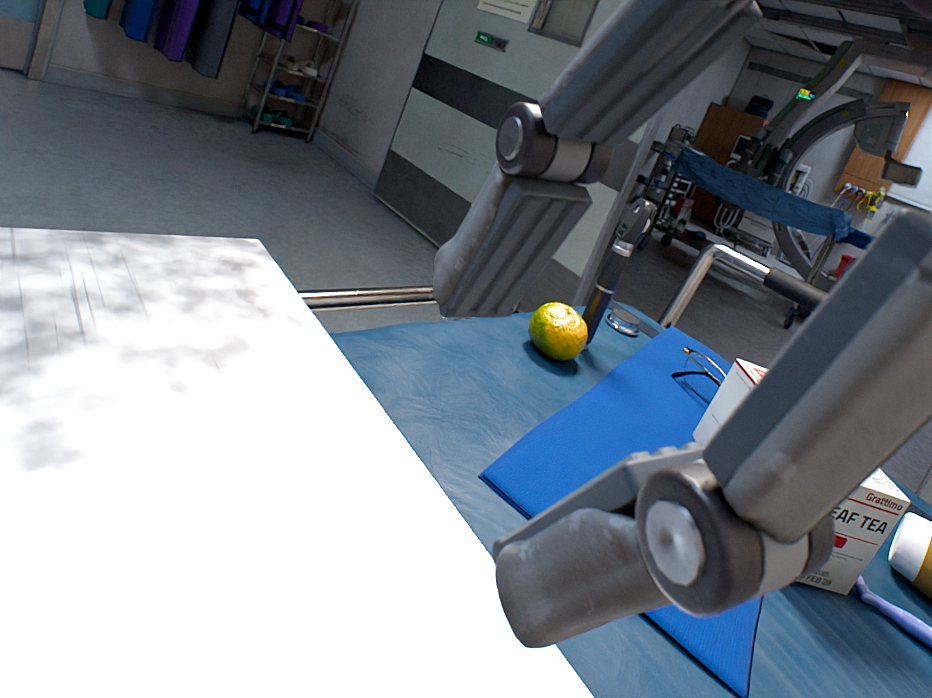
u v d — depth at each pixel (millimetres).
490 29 2974
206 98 3816
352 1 3923
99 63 3336
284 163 3425
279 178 3129
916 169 4953
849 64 5229
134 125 3056
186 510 247
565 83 79
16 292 336
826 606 371
